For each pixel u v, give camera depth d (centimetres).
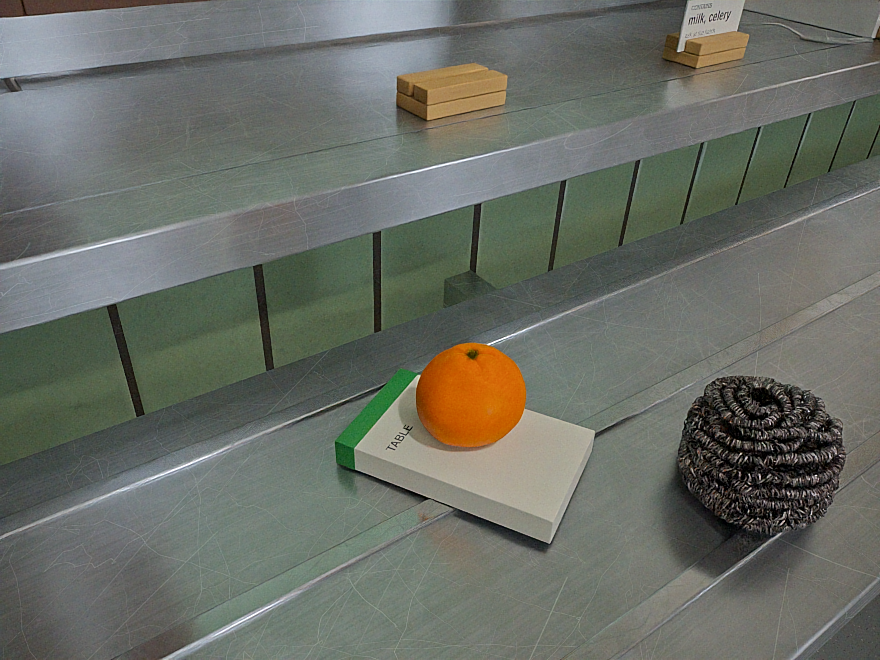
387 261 57.2
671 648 31.7
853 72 74.1
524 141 52.2
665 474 40.3
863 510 38.7
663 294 56.1
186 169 45.7
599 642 31.4
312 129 52.5
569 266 59.1
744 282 58.1
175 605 32.4
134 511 36.6
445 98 54.9
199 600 32.6
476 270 63.9
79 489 37.3
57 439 47.9
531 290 55.7
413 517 36.7
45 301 37.5
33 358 44.2
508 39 77.2
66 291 37.9
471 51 72.4
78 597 32.5
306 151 49.0
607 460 41.0
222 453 40.2
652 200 74.1
